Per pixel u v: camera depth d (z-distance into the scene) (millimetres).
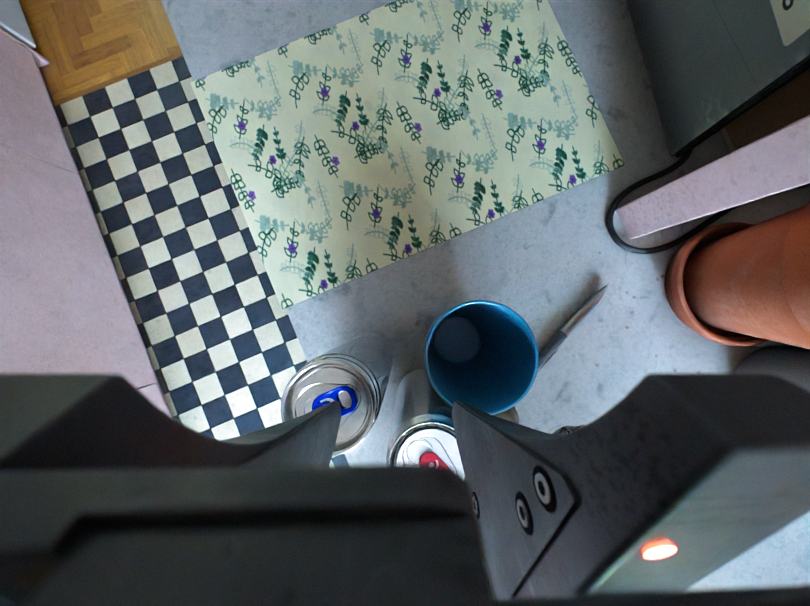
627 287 320
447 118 328
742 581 306
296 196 322
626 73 333
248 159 324
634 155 328
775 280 217
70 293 970
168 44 1268
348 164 325
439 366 284
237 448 56
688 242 301
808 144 170
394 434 175
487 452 91
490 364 276
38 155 1054
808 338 215
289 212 321
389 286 319
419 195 323
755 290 232
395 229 321
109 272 1132
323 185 323
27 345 812
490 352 288
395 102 328
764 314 232
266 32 332
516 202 324
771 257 221
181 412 1190
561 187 325
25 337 815
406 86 329
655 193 272
